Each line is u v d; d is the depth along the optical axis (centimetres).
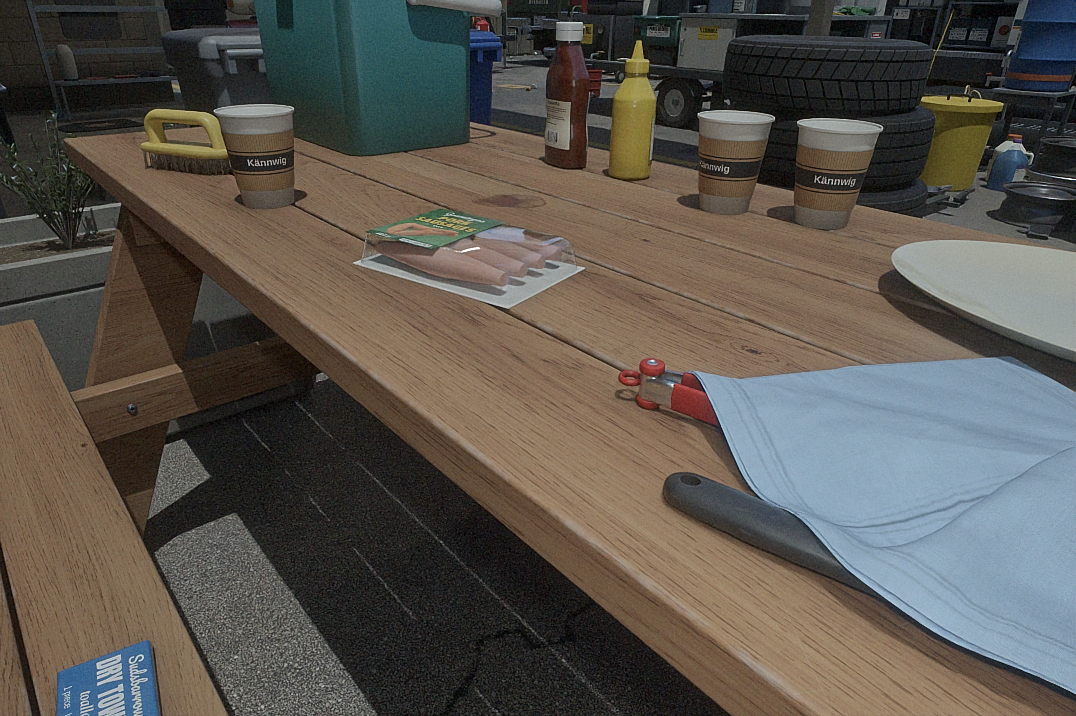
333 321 56.0
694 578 31.4
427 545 141.1
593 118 668.7
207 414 175.0
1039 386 47.1
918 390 46.4
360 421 182.4
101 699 59.7
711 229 80.3
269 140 81.7
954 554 28.7
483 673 114.4
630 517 35.1
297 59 119.4
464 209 86.7
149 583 73.5
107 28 624.2
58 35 662.5
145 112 667.3
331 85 112.7
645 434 41.8
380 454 169.2
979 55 652.4
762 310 59.1
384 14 108.1
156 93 730.9
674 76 603.0
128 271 115.8
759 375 48.7
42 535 79.8
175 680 63.1
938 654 27.8
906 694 26.2
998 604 27.6
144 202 88.9
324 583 131.6
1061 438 41.4
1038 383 47.5
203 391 127.3
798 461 37.1
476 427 42.3
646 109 97.6
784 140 203.9
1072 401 45.4
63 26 603.9
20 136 545.3
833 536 30.9
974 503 33.6
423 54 114.7
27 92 662.7
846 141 75.2
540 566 136.2
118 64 700.9
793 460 37.2
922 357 51.5
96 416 117.0
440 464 43.9
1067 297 60.9
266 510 150.2
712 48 567.4
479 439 41.1
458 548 140.4
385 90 112.8
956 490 34.1
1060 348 47.2
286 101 128.3
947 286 61.6
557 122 106.5
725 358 51.0
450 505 152.4
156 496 153.9
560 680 113.4
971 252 67.0
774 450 37.8
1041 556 30.1
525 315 57.6
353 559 137.3
